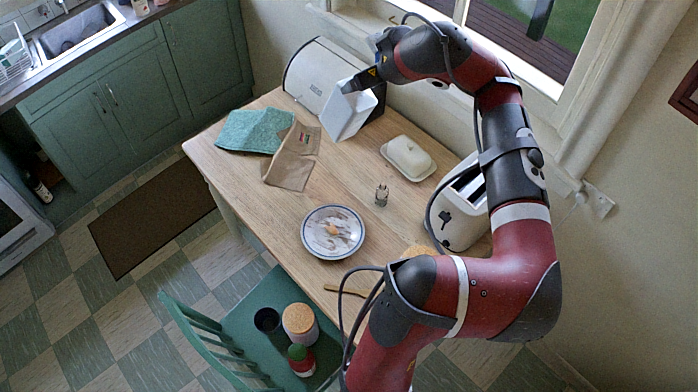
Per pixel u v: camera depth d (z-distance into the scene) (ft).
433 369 5.474
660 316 3.335
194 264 6.371
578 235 3.800
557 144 3.630
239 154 4.528
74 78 5.170
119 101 6.036
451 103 4.166
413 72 2.216
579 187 3.353
